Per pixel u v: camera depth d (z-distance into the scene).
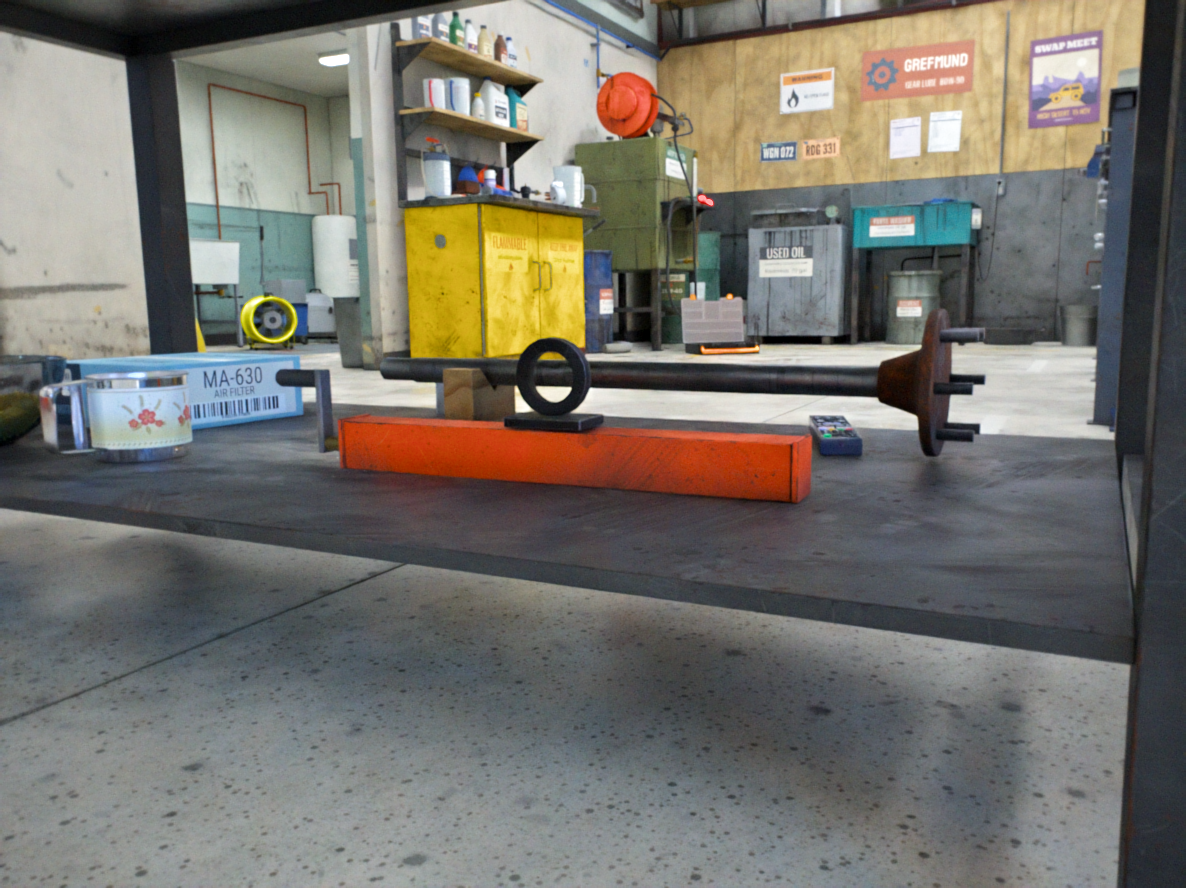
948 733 0.831
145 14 1.611
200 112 8.388
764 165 7.826
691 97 8.026
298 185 9.444
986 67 7.003
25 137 4.222
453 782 0.759
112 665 1.018
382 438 0.962
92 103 4.003
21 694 0.947
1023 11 6.851
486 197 4.902
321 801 0.734
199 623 1.146
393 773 0.775
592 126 7.167
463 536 0.700
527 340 5.401
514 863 0.649
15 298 4.408
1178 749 0.467
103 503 0.836
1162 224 0.475
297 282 8.337
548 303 5.587
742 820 0.698
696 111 8.023
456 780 0.762
